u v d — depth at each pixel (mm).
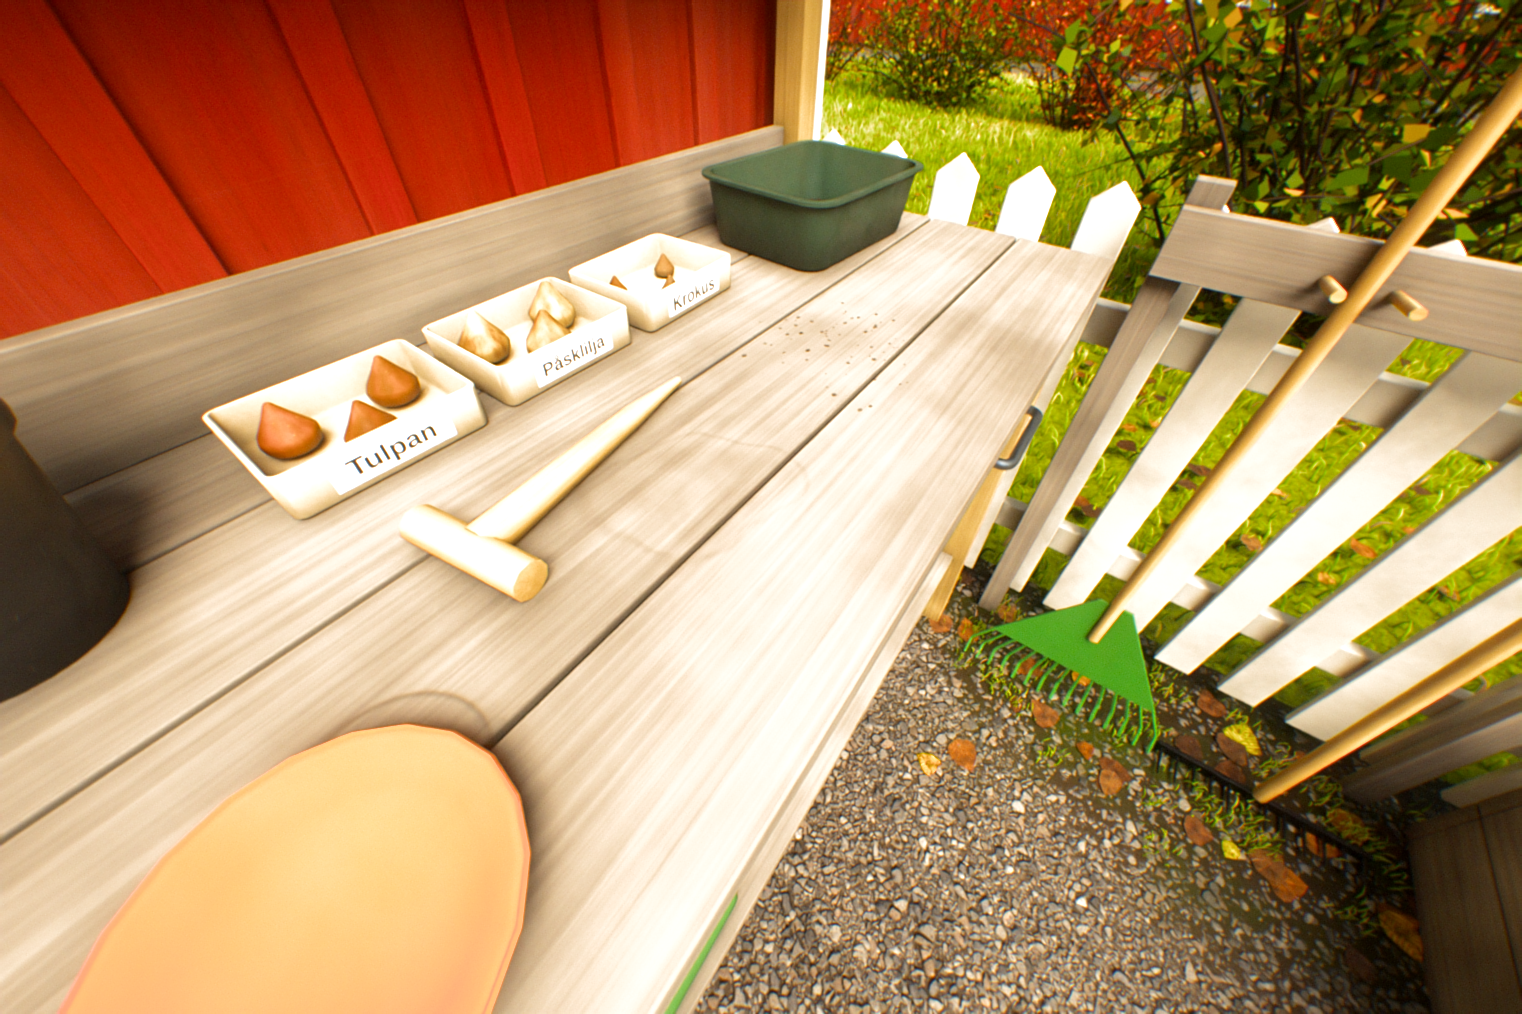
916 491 417
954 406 499
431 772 255
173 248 425
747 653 315
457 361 488
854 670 309
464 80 550
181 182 423
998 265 742
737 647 318
